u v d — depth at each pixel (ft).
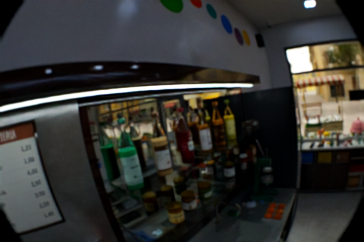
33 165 1.542
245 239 4.035
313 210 6.387
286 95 4.844
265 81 8.641
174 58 3.582
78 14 2.048
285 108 4.943
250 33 7.828
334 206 5.726
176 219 2.638
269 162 4.817
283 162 5.222
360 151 5.396
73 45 2.053
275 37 9.029
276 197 4.782
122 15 2.659
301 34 7.776
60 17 1.828
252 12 7.366
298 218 6.381
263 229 3.728
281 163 5.277
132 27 2.825
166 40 3.438
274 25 8.826
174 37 3.621
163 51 3.363
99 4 2.302
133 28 2.842
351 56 34.519
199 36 4.330
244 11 7.293
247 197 5.339
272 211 4.044
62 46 1.924
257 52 8.206
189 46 3.982
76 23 2.046
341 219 4.558
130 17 2.787
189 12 4.111
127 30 2.749
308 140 8.710
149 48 3.106
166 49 3.426
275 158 5.419
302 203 7.407
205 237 3.825
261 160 5.002
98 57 2.369
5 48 1.235
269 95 5.251
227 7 6.107
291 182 5.053
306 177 8.010
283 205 4.084
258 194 5.173
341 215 4.798
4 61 1.258
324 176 7.163
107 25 2.454
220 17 5.440
